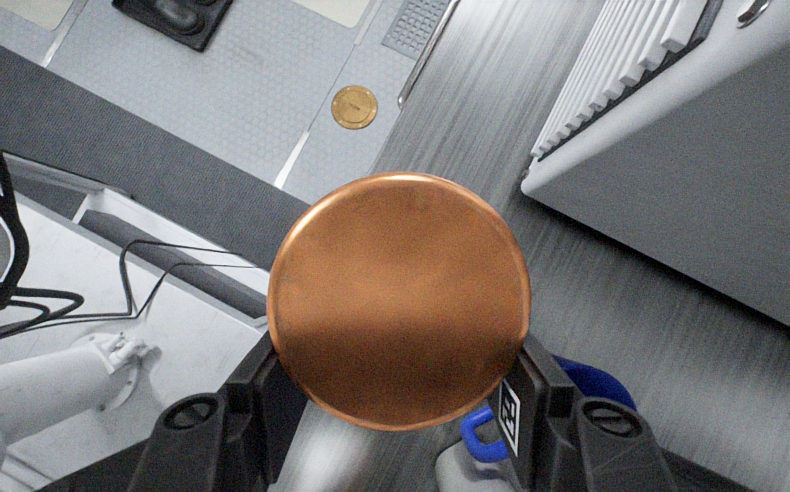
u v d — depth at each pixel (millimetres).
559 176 251
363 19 1305
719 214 202
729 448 313
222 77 1291
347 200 74
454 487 258
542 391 70
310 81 1286
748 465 312
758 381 318
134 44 1304
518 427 80
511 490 240
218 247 1096
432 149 338
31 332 535
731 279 270
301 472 314
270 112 1278
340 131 1270
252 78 1289
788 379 317
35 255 545
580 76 251
